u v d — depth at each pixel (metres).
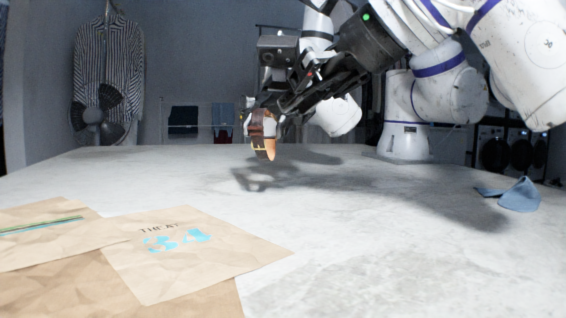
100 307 0.199
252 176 0.708
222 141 3.269
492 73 0.323
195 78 3.294
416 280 0.263
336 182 0.667
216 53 3.315
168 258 0.288
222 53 3.334
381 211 0.469
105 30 1.800
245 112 0.513
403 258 0.309
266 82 0.561
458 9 0.248
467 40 4.367
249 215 0.440
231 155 1.036
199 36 3.224
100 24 1.860
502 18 0.226
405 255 0.316
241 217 0.430
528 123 0.253
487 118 3.811
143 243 0.315
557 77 0.205
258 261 0.298
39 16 1.315
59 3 1.560
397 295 0.241
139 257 0.282
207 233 0.360
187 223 0.389
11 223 0.326
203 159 0.937
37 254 0.259
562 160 4.348
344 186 0.632
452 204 0.507
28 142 1.330
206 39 3.253
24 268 0.231
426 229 0.391
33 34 1.281
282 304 0.230
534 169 4.417
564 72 0.200
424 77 0.795
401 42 0.321
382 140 1.037
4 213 0.362
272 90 0.563
